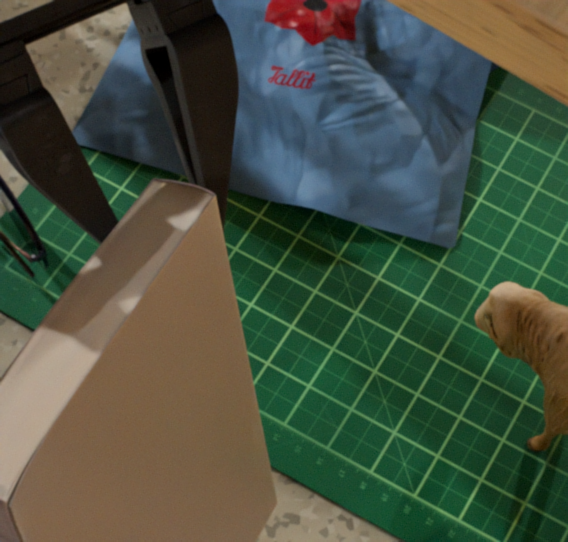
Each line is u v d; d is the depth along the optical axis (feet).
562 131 2.413
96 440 1.225
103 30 2.496
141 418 1.305
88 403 1.191
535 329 1.901
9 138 1.232
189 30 1.286
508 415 2.118
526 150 2.387
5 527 1.137
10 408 1.155
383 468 2.062
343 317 2.195
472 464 2.072
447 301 2.219
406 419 2.106
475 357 2.168
